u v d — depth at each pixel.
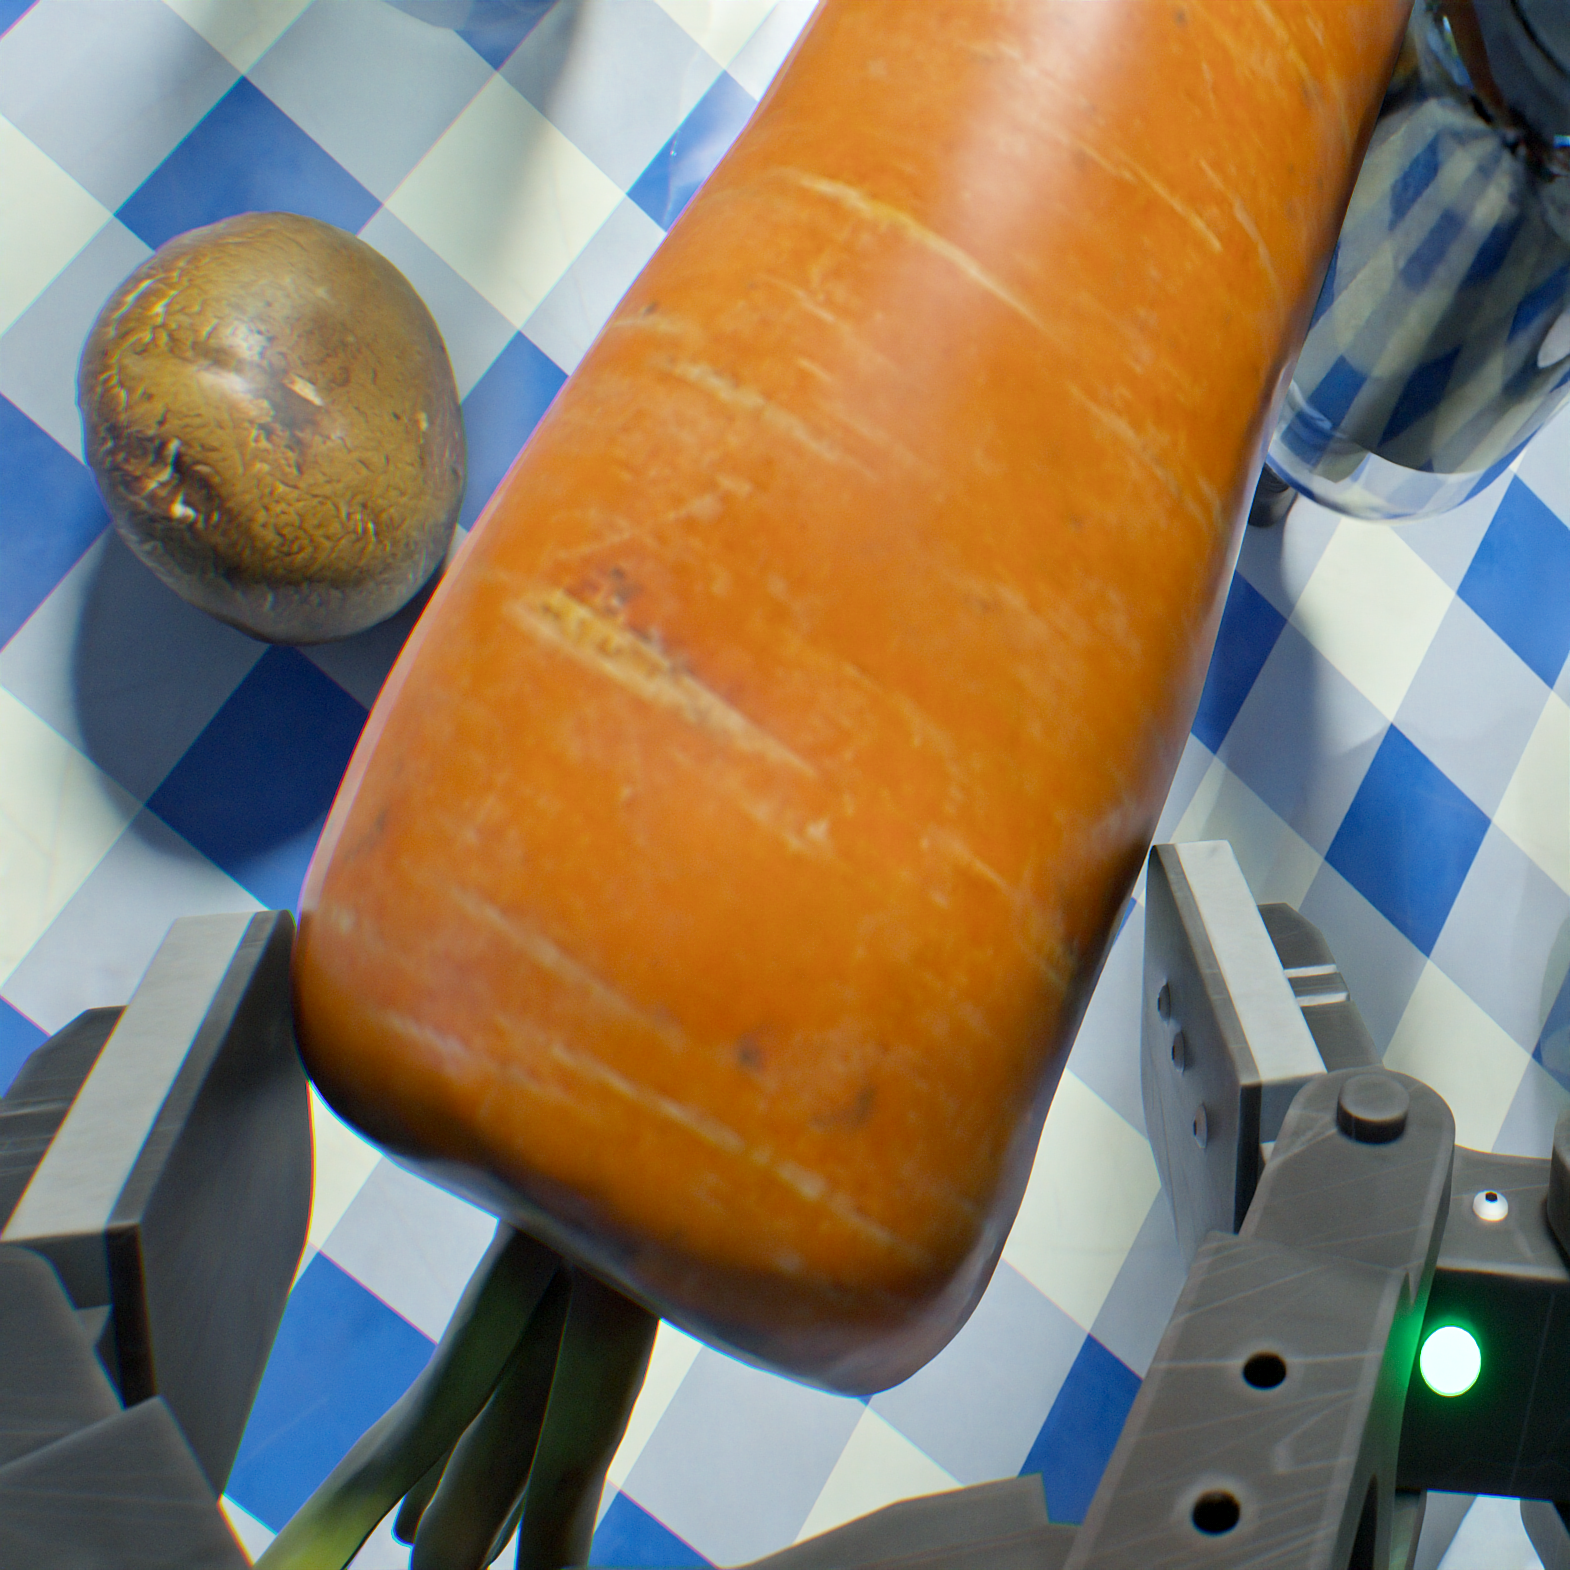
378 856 0.126
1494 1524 0.366
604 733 0.125
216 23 0.337
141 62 0.330
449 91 0.352
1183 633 0.154
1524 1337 0.123
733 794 0.126
